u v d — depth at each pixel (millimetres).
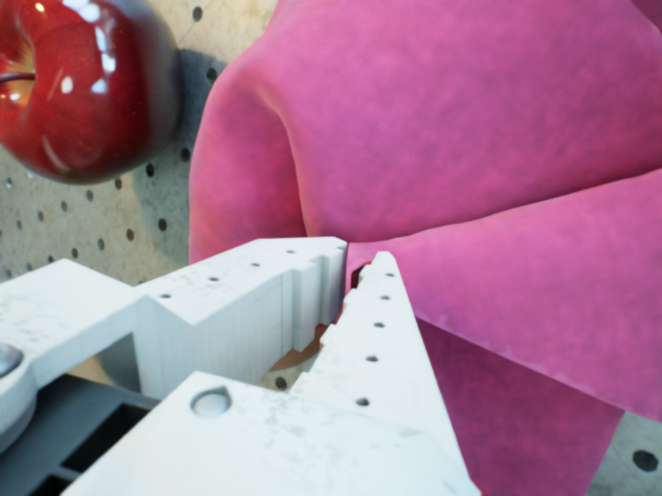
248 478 50
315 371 75
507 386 152
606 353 127
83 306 69
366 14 118
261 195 143
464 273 122
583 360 127
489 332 125
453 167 128
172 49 208
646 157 133
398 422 66
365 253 119
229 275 100
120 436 65
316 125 120
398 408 69
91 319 66
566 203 123
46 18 179
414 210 133
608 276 122
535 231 122
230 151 139
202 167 145
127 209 269
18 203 326
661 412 134
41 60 181
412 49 117
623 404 130
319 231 136
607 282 122
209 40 224
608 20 115
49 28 179
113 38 183
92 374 81
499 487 157
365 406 71
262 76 121
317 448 54
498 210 138
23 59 201
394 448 54
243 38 214
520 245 121
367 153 123
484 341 125
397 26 117
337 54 118
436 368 151
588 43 116
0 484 54
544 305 123
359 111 120
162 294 91
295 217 149
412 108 120
